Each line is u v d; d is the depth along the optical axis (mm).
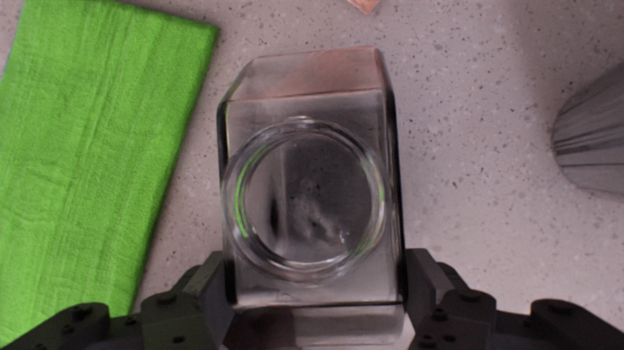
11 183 252
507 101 225
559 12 223
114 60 245
